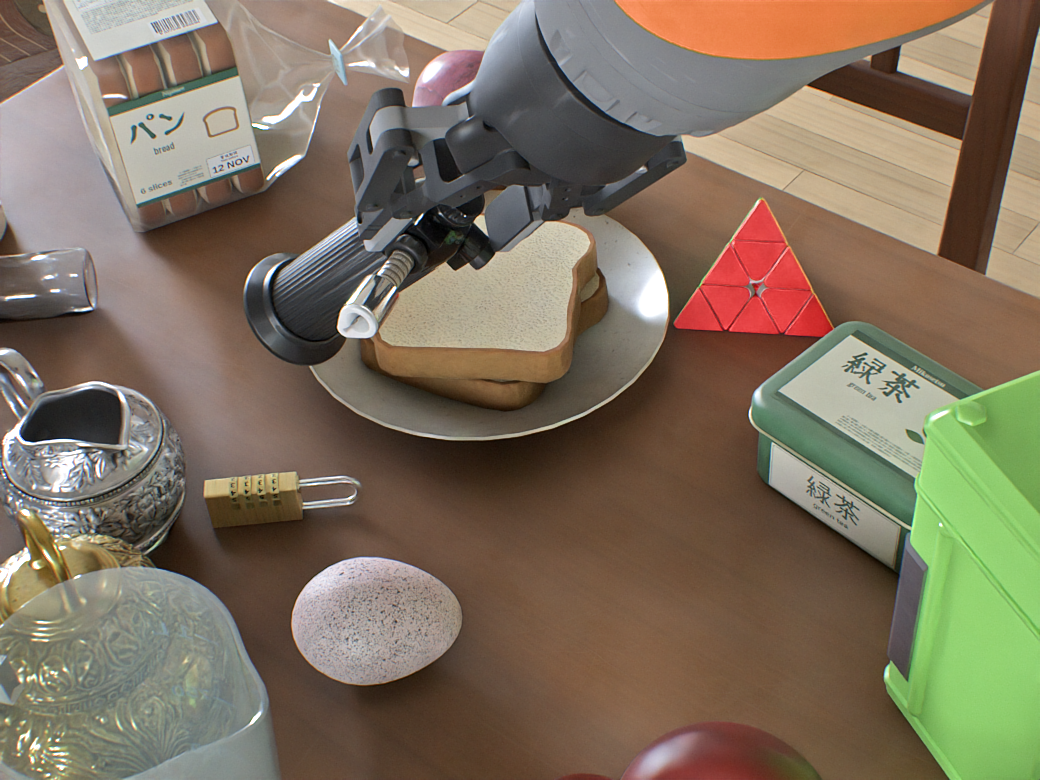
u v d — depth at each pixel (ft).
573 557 2.808
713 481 2.912
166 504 2.773
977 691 2.278
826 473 2.709
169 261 3.410
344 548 2.847
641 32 1.726
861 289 3.244
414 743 2.565
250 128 3.402
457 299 3.045
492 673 2.649
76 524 2.691
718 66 1.718
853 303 3.217
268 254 3.410
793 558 2.783
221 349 3.216
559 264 3.097
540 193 2.367
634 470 2.940
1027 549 2.019
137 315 3.298
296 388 3.129
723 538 2.821
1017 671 2.153
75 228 3.502
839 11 1.569
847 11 1.568
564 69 1.860
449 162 2.227
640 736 2.553
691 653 2.657
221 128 3.372
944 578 2.260
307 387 3.130
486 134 2.077
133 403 2.777
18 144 3.724
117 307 3.318
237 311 3.291
